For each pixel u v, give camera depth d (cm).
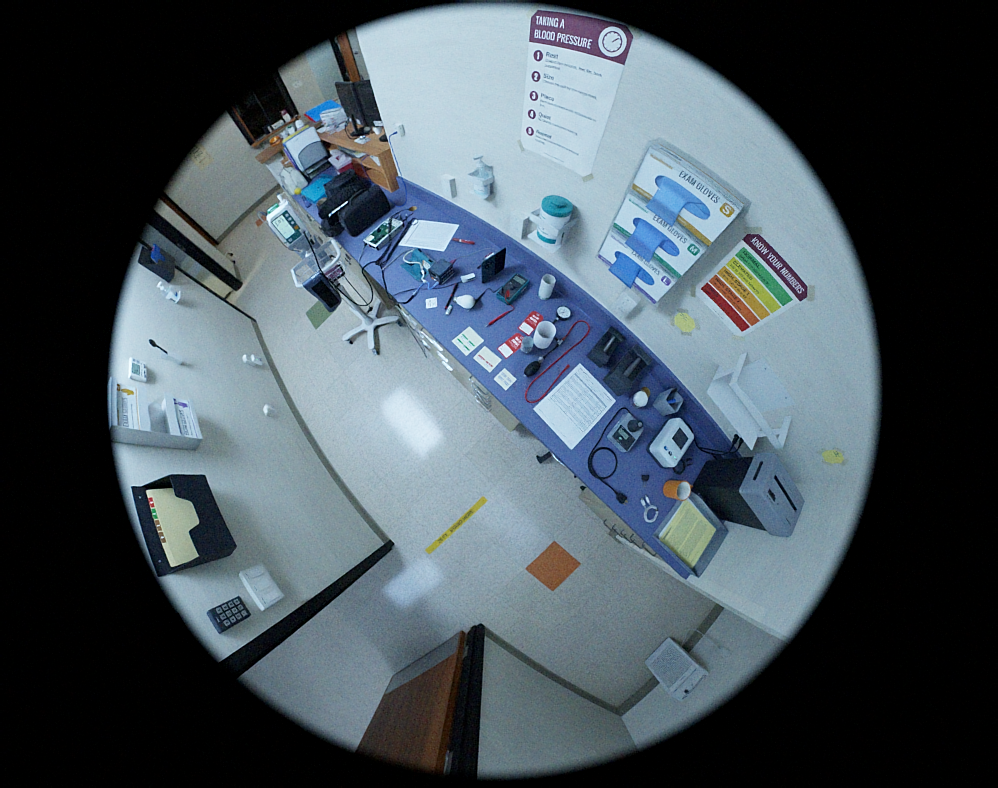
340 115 112.9
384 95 70.8
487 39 33.4
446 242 120.8
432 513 171.5
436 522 169.8
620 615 146.6
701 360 75.6
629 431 92.1
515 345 105.7
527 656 139.2
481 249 119.2
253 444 111.0
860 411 28.9
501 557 163.2
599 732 82.0
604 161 50.8
